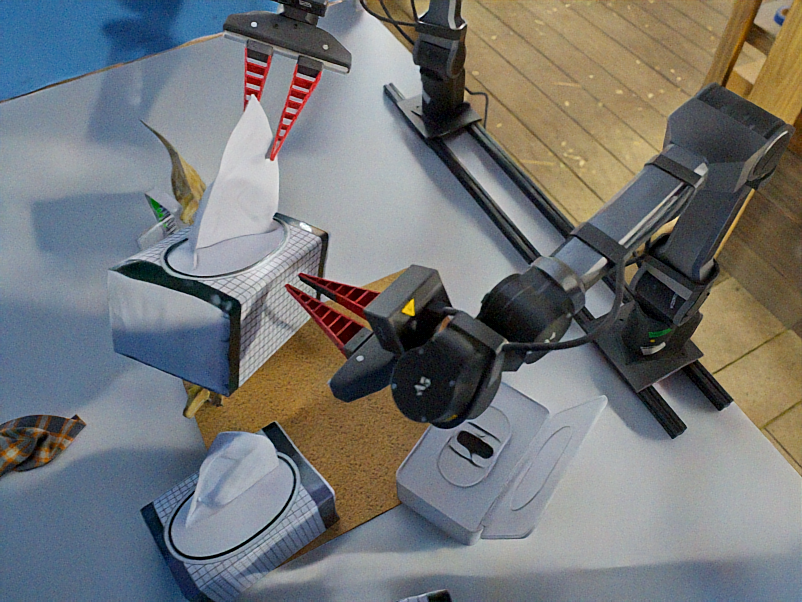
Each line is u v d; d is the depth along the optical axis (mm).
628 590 735
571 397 889
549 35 2796
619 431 857
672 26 2836
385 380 567
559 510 794
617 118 2439
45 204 1140
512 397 809
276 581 749
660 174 529
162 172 1184
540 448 743
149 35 1391
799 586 732
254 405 886
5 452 820
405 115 1234
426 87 1172
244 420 873
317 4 665
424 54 1122
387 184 1153
